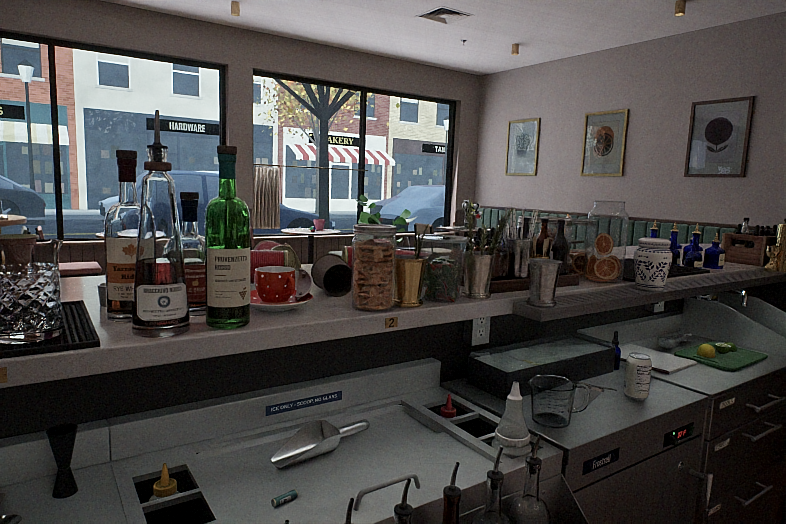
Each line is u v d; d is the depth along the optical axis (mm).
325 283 1300
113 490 971
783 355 1956
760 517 1893
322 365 1361
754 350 2021
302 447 1187
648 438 1387
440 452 1180
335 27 6313
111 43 5760
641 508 1416
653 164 6371
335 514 945
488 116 8610
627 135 6630
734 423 1664
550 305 1245
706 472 1504
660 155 6295
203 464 1120
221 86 6571
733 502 1742
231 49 6463
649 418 1372
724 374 1734
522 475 1112
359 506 971
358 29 6359
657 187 6343
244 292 933
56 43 5588
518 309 1273
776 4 5025
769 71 5335
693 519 1620
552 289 1243
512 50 6742
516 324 1750
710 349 1874
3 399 989
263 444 1214
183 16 6107
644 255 1488
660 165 6301
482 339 1611
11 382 741
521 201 8114
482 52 7217
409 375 1468
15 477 978
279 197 7099
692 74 5951
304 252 7364
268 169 6959
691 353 1914
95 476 1014
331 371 1378
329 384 1328
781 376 1827
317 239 7448
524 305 1257
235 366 1232
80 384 1058
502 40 6596
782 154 5276
